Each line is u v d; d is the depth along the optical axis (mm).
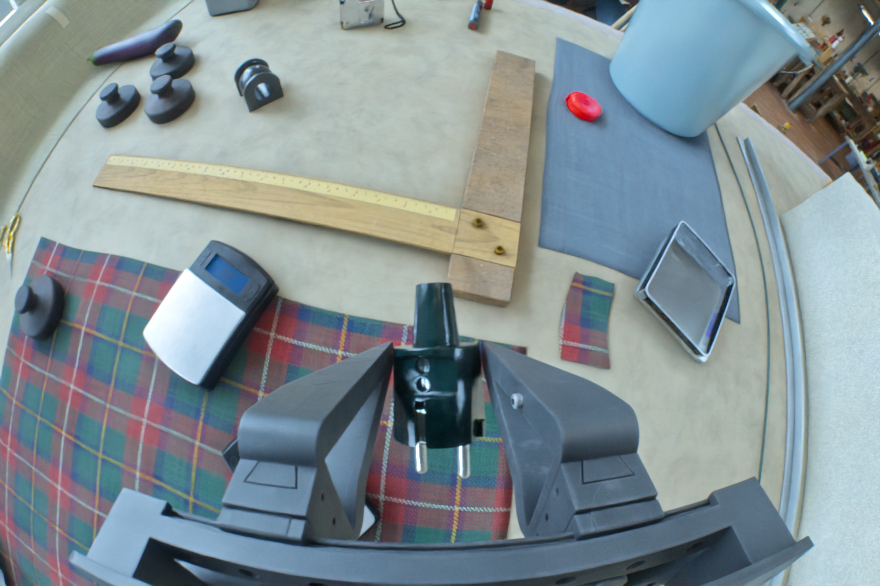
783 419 356
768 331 392
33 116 270
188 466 235
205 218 306
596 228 378
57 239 261
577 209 382
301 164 342
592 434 69
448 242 323
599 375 327
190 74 362
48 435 200
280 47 398
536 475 97
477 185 347
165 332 243
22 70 208
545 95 442
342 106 376
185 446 240
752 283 414
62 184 279
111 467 214
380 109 382
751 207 473
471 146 385
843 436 292
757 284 417
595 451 69
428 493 268
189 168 309
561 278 352
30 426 194
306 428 68
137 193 299
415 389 127
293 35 411
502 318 328
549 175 390
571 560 50
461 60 438
